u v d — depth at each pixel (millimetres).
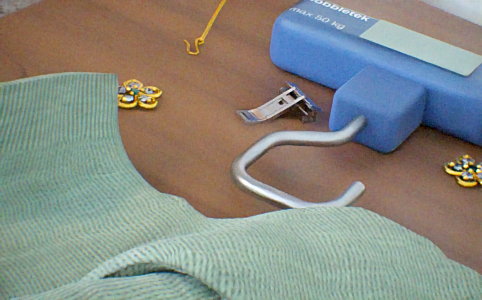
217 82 592
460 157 560
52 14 626
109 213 484
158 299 401
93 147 510
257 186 500
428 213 526
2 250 457
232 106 576
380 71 575
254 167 537
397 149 564
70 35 611
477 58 581
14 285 442
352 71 585
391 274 447
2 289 440
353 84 562
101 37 613
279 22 596
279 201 496
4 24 611
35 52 593
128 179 504
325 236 448
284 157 547
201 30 632
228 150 546
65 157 499
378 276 443
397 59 575
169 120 559
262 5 663
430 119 575
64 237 468
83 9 634
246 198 518
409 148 566
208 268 410
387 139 553
